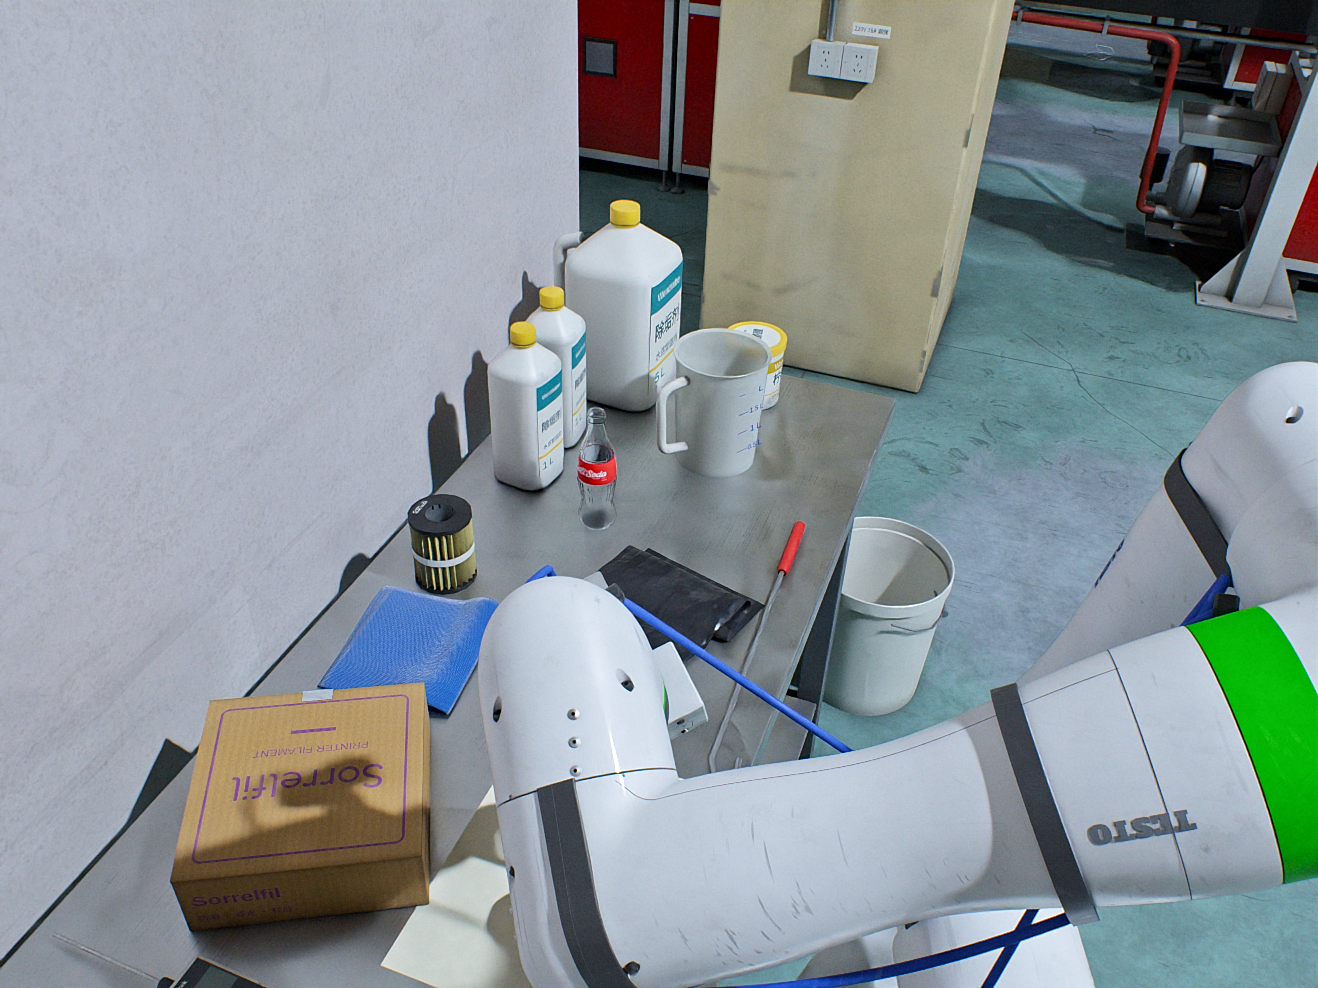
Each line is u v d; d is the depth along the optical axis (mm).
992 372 3586
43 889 1074
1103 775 494
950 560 2294
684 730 859
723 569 1441
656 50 4398
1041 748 512
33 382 922
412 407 1537
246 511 1238
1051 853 499
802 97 3070
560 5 1670
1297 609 505
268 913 1008
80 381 969
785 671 1298
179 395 1092
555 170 1794
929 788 531
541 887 579
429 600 1367
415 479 1595
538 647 615
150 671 1149
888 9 2867
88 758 1091
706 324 3580
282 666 1276
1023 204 4748
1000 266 4237
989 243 4406
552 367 1478
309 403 1303
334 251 1278
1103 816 492
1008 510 2993
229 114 1064
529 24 1592
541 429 1502
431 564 1355
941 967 763
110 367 998
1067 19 3993
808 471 1623
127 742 1141
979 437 3276
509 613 629
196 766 1060
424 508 1361
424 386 1555
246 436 1207
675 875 554
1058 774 503
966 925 774
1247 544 579
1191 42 5991
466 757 1180
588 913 563
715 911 547
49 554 983
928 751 546
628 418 1720
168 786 1136
